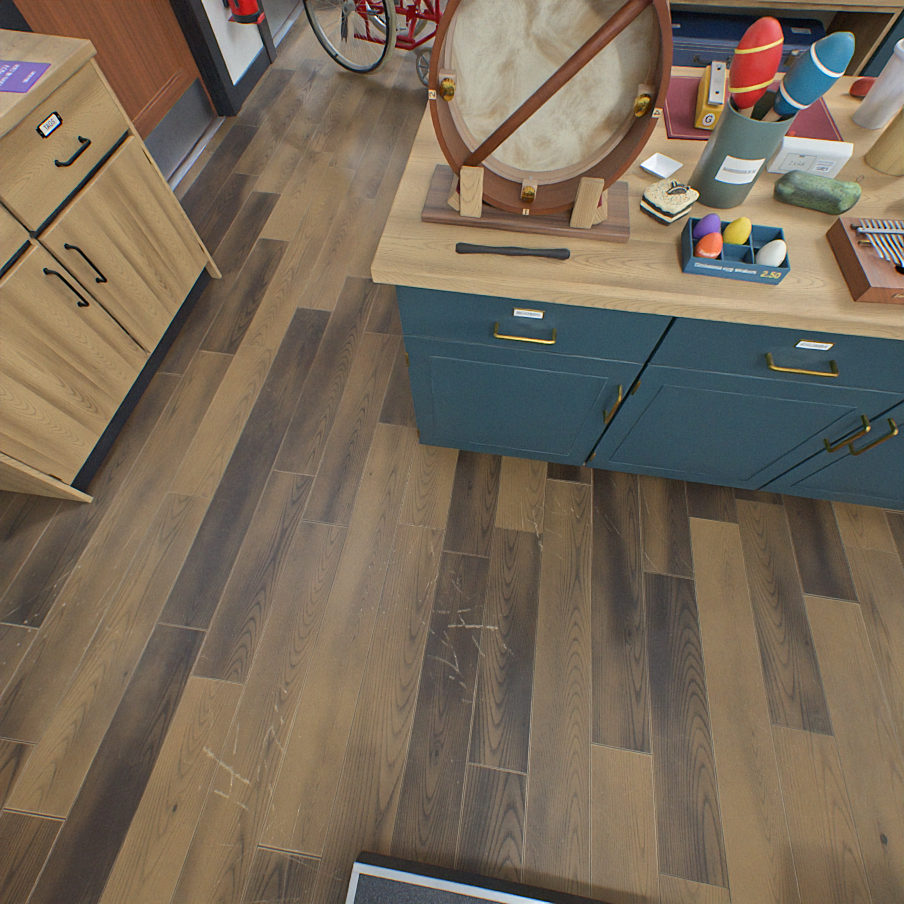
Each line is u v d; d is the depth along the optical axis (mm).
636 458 1319
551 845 1074
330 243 2079
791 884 1048
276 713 1195
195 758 1149
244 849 1068
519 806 1107
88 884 1041
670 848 1074
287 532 1428
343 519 1449
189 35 2258
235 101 2552
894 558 1404
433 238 835
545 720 1191
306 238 2094
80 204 1307
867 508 1480
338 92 2711
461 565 1381
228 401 1662
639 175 930
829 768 1151
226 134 2489
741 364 912
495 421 1254
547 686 1228
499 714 1197
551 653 1267
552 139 819
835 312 751
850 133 1000
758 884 1047
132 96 2028
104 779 1130
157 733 1174
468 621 1305
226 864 1056
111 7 1888
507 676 1239
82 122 1285
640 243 831
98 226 1370
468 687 1226
